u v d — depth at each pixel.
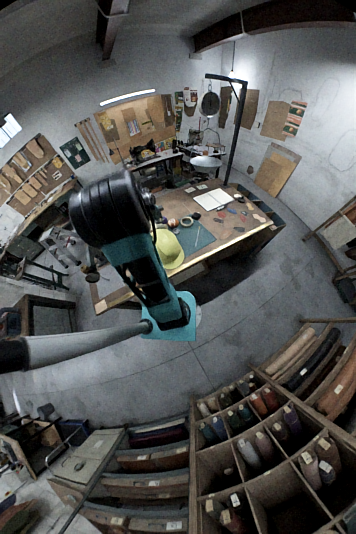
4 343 0.058
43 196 1.699
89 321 1.526
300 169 1.203
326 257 1.396
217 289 1.494
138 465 0.412
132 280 0.238
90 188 0.101
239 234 0.766
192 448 0.399
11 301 0.769
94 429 0.882
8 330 0.566
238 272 1.536
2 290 0.606
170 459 0.449
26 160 0.911
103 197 0.100
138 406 1.051
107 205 0.104
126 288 0.719
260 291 1.406
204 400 0.917
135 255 0.166
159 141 2.028
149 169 1.702
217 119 1.786
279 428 0.312
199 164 0.773
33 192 1.451
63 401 1.047
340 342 0.596
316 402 0.297
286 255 1.526
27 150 0.808
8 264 0.839
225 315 1.369
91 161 1.771
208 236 0.783
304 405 0.313
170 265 0.725
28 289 0.897
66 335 0.156
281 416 0.374
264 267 1.511
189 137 1.711
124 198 0.104
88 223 0.110
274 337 1.174
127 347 1.355
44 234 1.353
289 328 1.172
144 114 1.356
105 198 0.101
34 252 2.146
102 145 1.598
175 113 1.486
